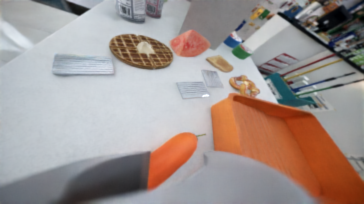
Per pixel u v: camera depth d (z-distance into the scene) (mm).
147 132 184
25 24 967
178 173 169
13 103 141
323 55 2008
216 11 322
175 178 163
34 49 189
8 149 120
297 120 342
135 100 208
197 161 189
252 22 2685
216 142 213
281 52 2057
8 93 145
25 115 139
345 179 239
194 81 307
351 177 233
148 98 221
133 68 249
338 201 230
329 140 275
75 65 192
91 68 201
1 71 155
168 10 532
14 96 145
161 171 124
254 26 2785
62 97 165
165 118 211
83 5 1419
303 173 266
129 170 55
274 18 1764
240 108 245
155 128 193
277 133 315
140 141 173
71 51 213
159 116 209
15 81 154
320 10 2406
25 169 117
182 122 220
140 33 335
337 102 1741
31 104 147
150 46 280
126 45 266
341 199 232
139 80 237
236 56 530
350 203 221
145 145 172
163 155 136
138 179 59
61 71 178
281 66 2465
